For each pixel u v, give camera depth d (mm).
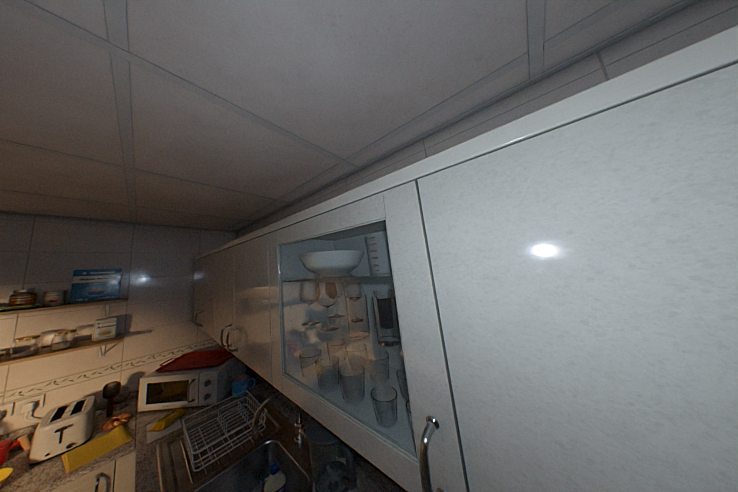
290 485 818
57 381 1159
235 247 996
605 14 366
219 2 320
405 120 607
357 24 360
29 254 1170
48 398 1129
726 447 156
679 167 176
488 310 266
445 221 309
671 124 180
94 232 1359
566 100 225
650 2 353
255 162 787
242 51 392
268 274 725
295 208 1261
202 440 960
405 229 356
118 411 1208
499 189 264
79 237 1310
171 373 1248
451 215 304
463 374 282
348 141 691
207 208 1285
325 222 514
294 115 561
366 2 331
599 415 198
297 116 566
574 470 207
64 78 423
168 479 779
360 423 407
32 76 416
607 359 197
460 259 292
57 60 389
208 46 380
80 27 341
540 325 231
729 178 160
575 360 211
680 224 174
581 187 215
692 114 173
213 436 980
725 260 160
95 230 1364
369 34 376
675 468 169
